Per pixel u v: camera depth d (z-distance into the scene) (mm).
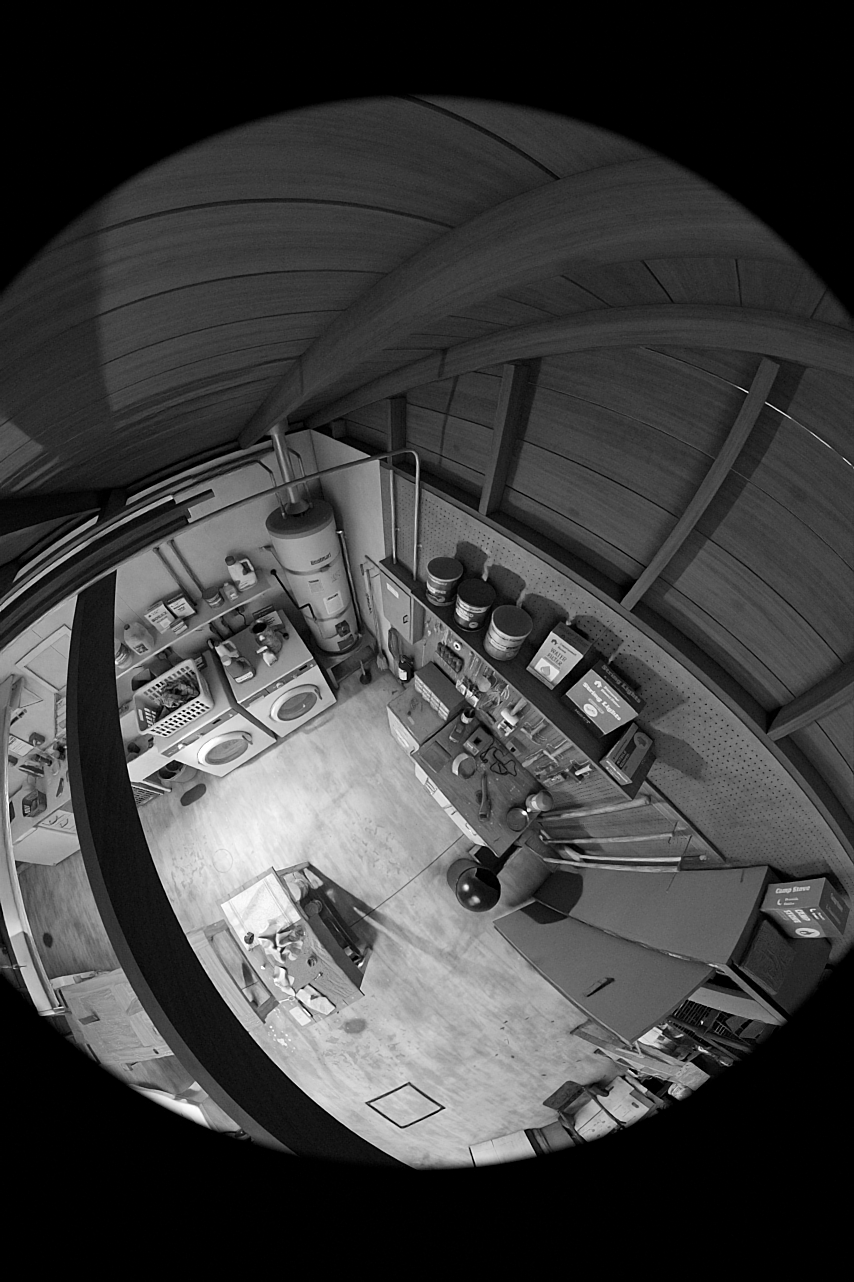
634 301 313
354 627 2792
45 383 139
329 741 2761
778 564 420
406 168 74
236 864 1989
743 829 623
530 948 1187
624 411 555
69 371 157
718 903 596
